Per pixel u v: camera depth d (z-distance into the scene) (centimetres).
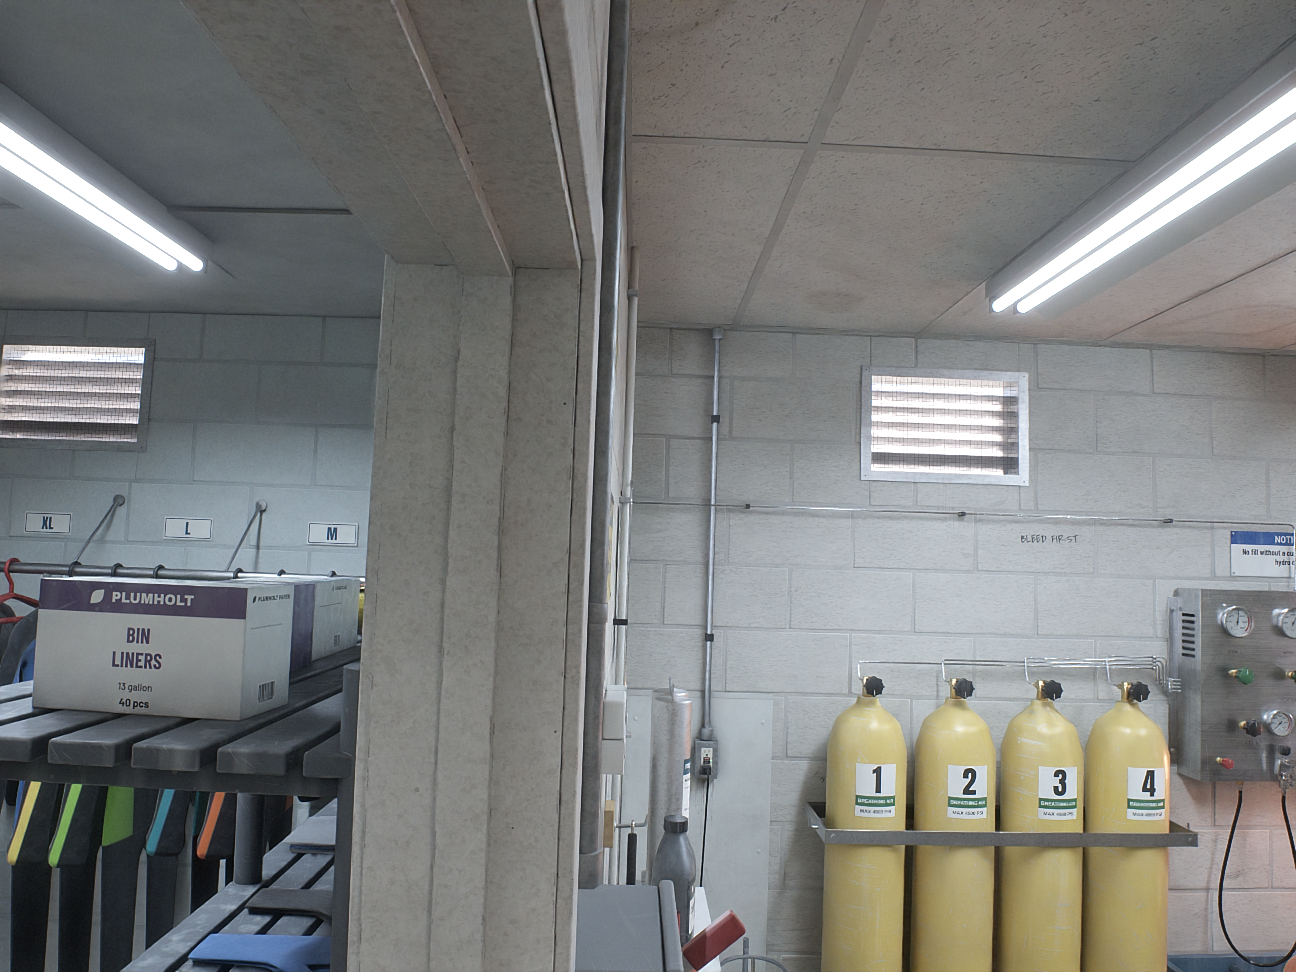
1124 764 246.4
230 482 275.6
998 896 256.5
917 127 145.8
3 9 117.6
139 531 273.7
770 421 279.5
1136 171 154.3
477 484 53.4
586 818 68.4
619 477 213.2
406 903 52.3
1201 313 242.2
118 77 136.0
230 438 276.6
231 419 277.2
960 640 274.8
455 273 55.5
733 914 78.1
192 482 275.4
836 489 278.1
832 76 131.3
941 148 152.8
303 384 278.4
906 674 273.6
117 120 150.4
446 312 55.3
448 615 52.8
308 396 278.1
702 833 268.4
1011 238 193.5
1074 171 159.0
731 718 271.5
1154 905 241.5
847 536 277.0
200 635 70.3
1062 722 250.0
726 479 277.9
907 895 268.0
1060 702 273.7
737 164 162.7
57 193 163.6
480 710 52.3
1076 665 274.6
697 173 167.2
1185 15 111.6
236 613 70.3
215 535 274.0
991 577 276.6
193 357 278.6
